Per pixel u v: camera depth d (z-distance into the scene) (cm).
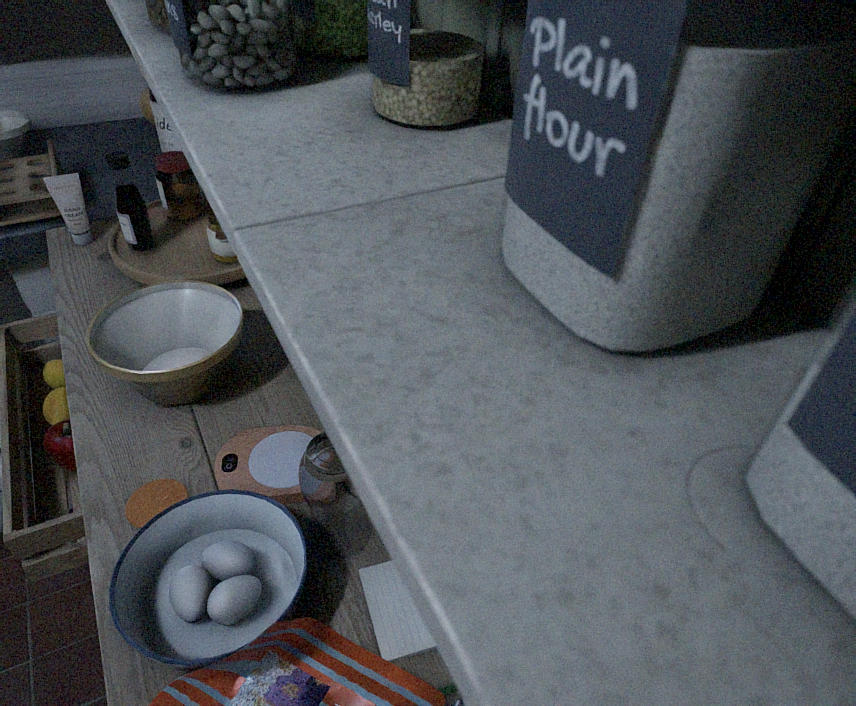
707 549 22.4
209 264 107.7
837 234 30.8
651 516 23.4
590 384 28.5
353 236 36.9
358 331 30.5
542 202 29.0
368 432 25.7
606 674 19.0
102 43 148.6
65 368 92.4
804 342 31.6
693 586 21.3
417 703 60.0
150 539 67.6
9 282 171.8
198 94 52.2
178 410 87.4
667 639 19.9
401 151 45.9
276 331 32.6
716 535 22.9
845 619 20.7
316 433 82.8
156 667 62.1
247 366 94.6
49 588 160.1
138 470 79.5
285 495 75.6
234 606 62.7
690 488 24.4
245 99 51.9
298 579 67.5
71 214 112.5
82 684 143.7
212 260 108.7
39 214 121.0
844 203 30.1
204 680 59.5
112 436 83.4
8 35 139.7
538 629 20.0
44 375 124.0
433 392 27.6
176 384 82.2
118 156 99.0
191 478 79.0
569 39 24.6
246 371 93.8
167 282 92.5
